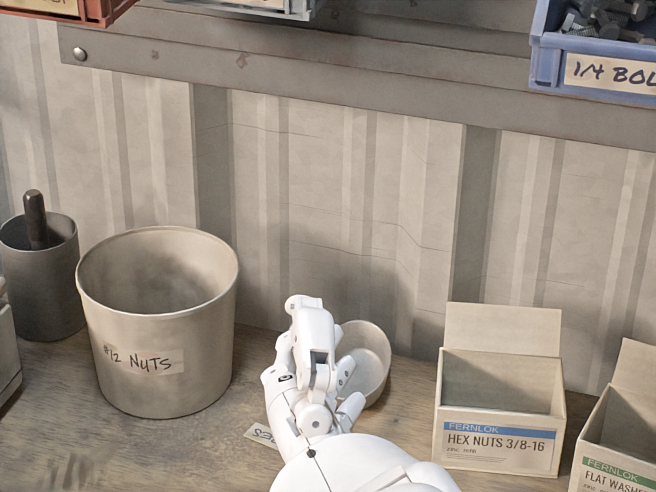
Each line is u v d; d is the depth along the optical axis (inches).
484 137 36.87
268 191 40.90
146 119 41.02
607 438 36.44
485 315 36.80
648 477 32.74
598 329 39.78
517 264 39.40
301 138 39.48
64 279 39.69
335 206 40.48
